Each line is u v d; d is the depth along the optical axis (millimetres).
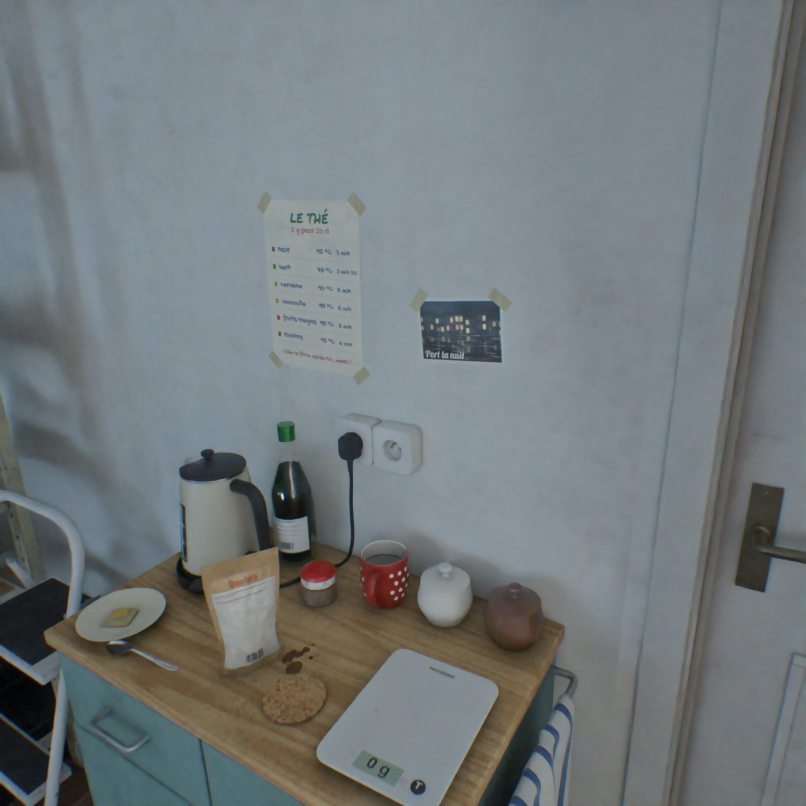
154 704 875
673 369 799
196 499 1063
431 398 1013
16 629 1264
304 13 933
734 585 945
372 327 1035
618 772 1031
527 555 1002
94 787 1105
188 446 1405
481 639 970
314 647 962
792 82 712
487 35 802
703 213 723
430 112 873
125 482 1594
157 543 1597
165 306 1305
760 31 647
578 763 1071
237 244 1143
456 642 965
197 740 844
